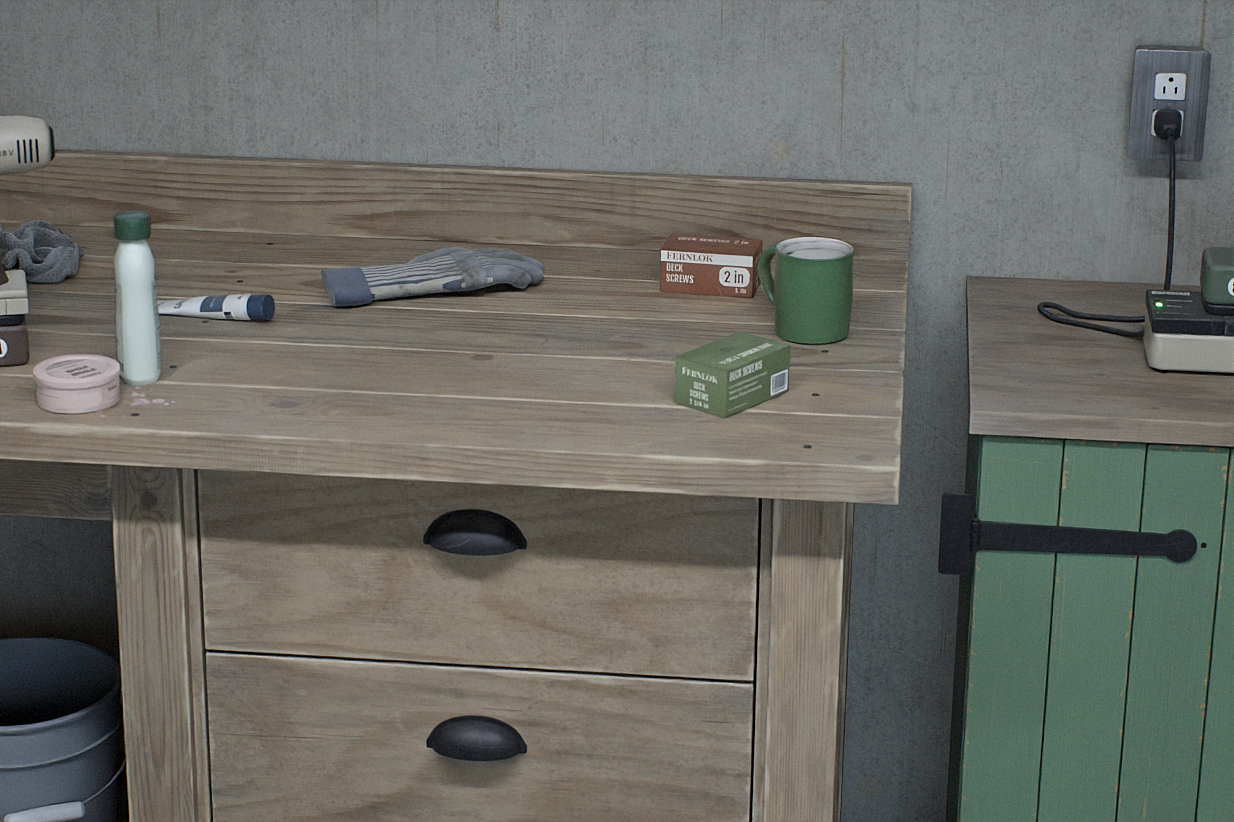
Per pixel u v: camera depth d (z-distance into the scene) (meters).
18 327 2.790
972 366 2.896
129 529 2.741
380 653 2.774
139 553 2.749
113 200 3.263
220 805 2.856
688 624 2.725
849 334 2.928
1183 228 3.154
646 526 2.694
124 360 2.746
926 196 3.175
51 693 3.288
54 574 3.470
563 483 2.606
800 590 2.682
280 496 2.727
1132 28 3.082
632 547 2.703
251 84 3.220
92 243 3.212
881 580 3.346
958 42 3.109
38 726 3.054
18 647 3.268
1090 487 2.793
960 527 2.819
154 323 2.740
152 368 2.750
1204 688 2.854
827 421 2.678
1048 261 3.185
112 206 3.266
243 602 2.772
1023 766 2.908
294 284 3.072
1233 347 2.858
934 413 3.264
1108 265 3.179
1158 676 2.856
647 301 3.028
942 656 3.371
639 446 2.609
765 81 3.150
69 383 2.659
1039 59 3.105
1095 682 2.866
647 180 3.181
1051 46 3.099
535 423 2.665
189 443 2.636
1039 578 2.833
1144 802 2.907
